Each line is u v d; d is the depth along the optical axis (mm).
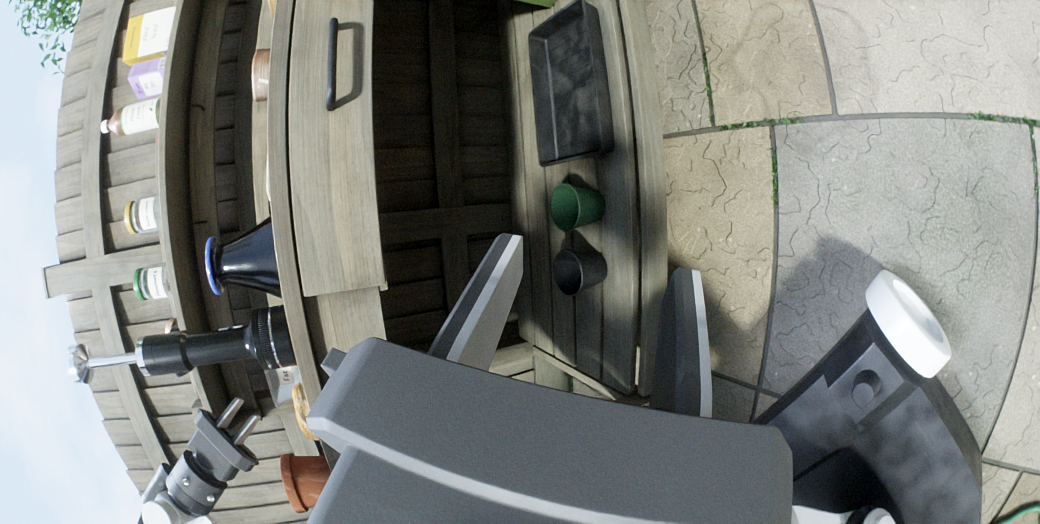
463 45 1077
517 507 55
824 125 510
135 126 509
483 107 1140
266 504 899
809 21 467
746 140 678
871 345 342
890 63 347
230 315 739
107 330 605
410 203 1067
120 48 530
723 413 802
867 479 338
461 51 1079
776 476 51
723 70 683
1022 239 156
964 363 273
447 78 1041
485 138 1158
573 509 52
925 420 263
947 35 212
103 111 536
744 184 704
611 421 64
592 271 770
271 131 358
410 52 1004
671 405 80
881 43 349
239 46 748
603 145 702
